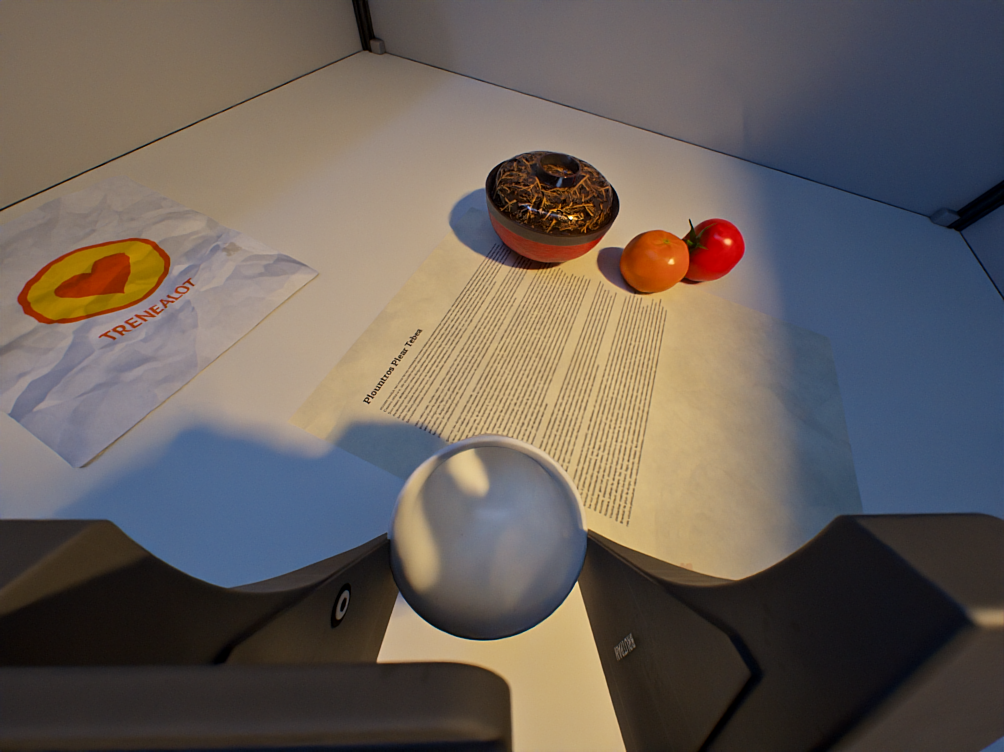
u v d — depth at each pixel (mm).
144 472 196
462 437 228
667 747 62
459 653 168
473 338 274
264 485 199
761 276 360
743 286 348
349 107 466
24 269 257
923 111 402
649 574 71
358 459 213
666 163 477
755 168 500
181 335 243
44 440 197
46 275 260
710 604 52
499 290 306
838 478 242
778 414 266
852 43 382
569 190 271
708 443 246
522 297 305
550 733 156
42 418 202
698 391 270
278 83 475
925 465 256
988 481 254
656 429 247
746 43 415
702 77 456
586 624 180
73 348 228
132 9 321
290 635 56
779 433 257
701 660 53
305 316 268
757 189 465
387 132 440
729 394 271
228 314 254
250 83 442
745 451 245
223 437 212
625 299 318
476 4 488
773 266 372
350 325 268
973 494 247
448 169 407
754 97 451
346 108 464
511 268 324
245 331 252
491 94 541
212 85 404
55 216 291
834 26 378
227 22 394
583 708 162
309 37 491
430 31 538
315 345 255
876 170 461
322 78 507
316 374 242
